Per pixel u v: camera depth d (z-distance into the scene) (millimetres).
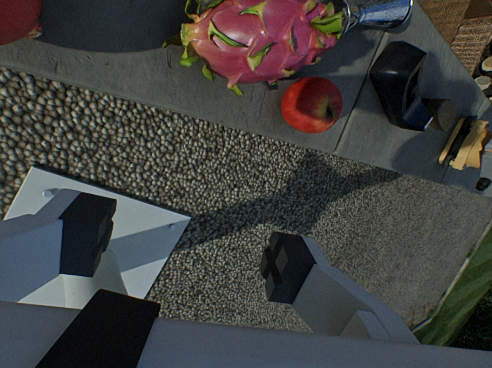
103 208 74
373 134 471
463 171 845
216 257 1049
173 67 243
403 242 2230
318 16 186
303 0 201
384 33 391
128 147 700
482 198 3214
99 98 619
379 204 1678
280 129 345
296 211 1220
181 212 874
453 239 3224
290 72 220
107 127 653
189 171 830
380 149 505
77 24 194
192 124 774
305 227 1313
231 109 294
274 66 213
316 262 82
